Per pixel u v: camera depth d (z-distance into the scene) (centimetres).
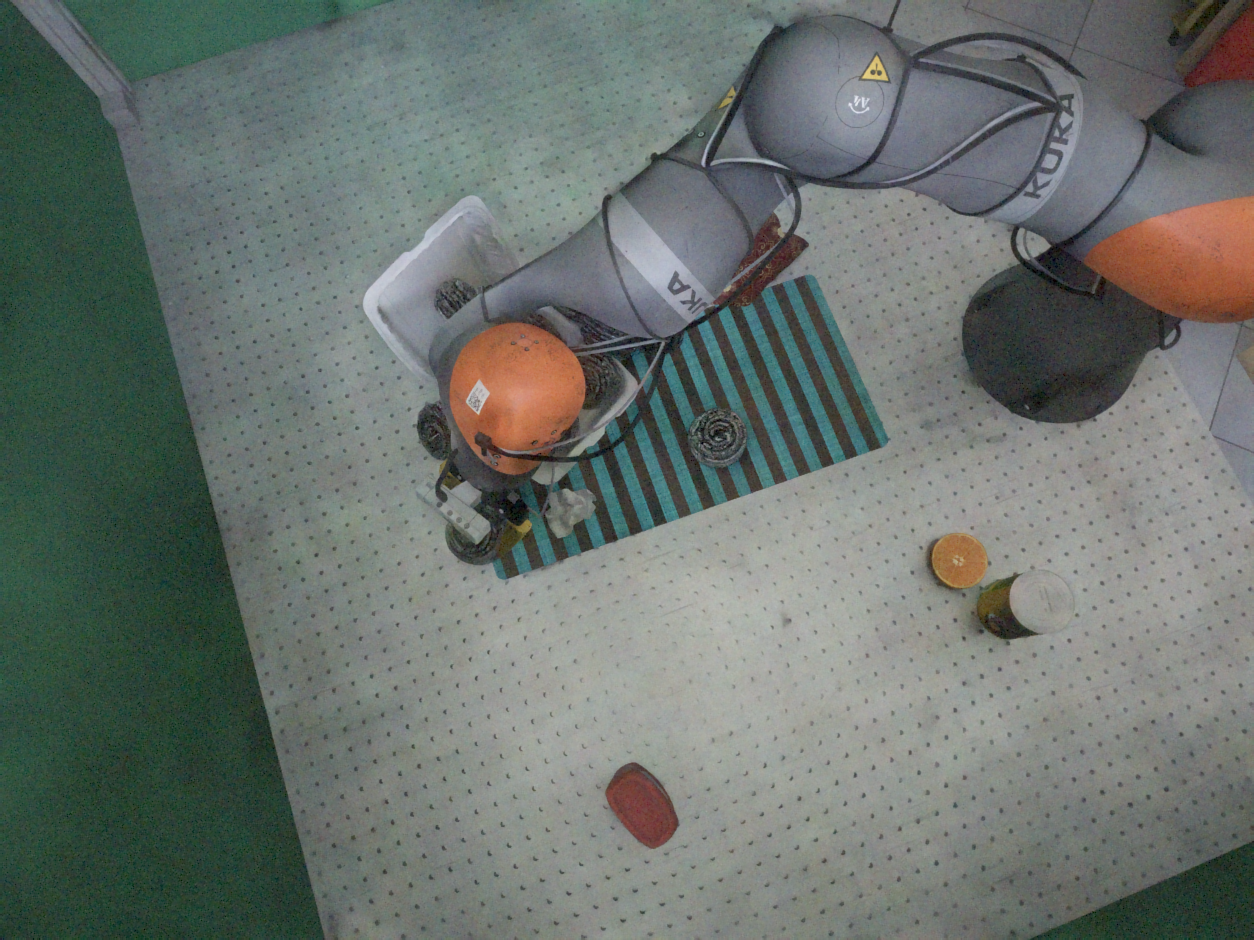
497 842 101.3
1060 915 98.8
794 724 104.5
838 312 118.5
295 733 104.7
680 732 104.4
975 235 121.4
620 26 131.1
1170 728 104.0
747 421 114.3
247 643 107.2
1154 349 116.7
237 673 101.5
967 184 73.4
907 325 117.9
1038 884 99.6
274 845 95.0
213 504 112.2
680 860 100.6
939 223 121.9
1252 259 74.2
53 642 70.8
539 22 131.4
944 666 106.1
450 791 102.8
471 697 105.6
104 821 68.9
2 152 91.9
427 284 104.6
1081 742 103.7
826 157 68.6
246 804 92.3
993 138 70.5
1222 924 84.9
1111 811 102.3
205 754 87.8
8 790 60.3
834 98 65.4
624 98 127.8
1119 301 95.1
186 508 104.2
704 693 105.5
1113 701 104.9
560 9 132.0
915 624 107.5
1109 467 112.5
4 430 74.7
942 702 105.0
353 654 107.1
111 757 72.8
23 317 84.2
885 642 106.9
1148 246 75.9
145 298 115.2
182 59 128.7
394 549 110.5
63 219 100.1
